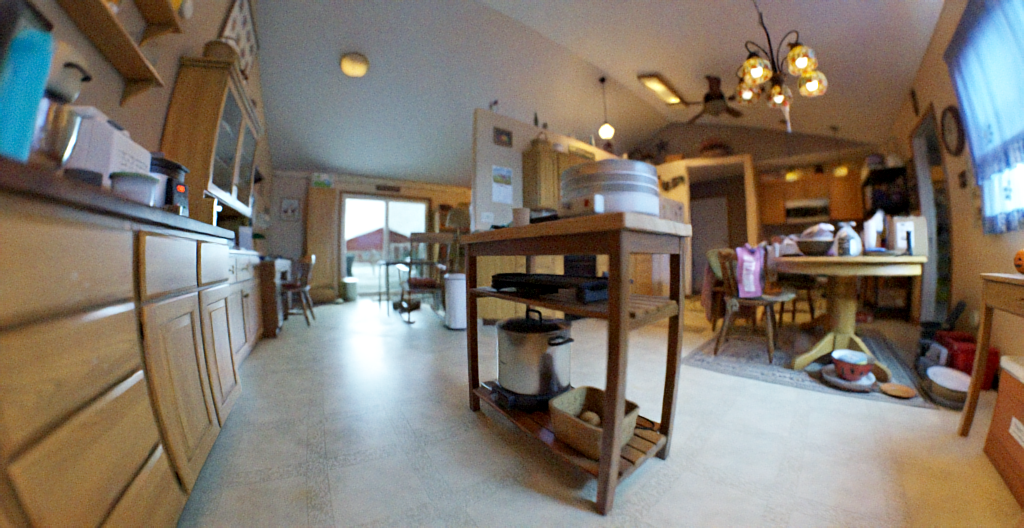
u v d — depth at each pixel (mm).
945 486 287
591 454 787
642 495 735
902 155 1837
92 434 172
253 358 1694
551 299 975
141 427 304
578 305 841
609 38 2927
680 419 1156
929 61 887
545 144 3440
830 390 1085
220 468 631
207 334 738
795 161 3793
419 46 2988
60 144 190
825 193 3498
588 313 753
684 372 1689
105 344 253
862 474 518
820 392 1108
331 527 558
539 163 3297
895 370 1040
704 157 4643
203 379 654
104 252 268
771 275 2539
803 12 1371
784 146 3751
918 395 737
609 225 678
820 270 1280
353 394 1405
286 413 1098
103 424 204
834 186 3367
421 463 913
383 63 3070
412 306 4049
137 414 303
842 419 835
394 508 680
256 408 1076
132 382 313
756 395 1246
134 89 606
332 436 998
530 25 2997
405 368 1853
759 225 4336
